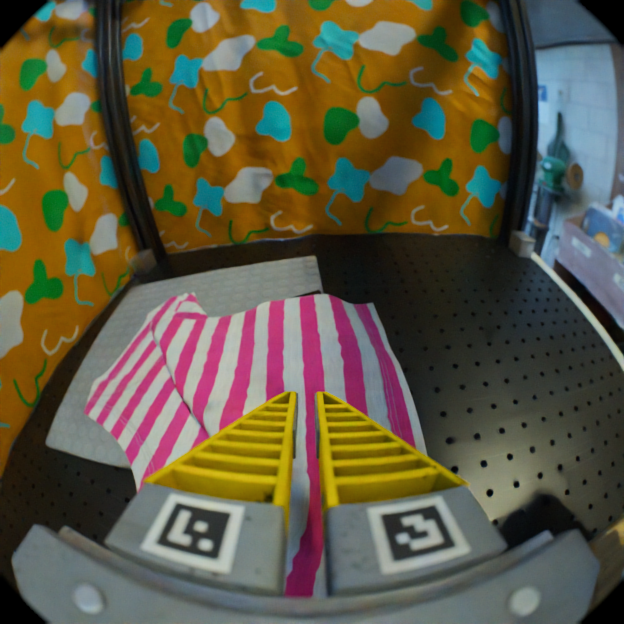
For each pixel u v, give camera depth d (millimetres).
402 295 320
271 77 308
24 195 179
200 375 227
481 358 227
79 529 104
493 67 234
